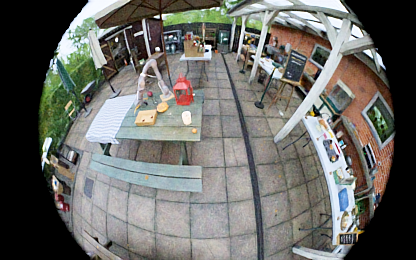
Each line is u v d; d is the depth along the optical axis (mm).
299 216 972
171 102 1105
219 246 803
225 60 4077
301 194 1192
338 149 853
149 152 1485
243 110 2190
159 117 968
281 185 1313
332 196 529
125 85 2704
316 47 1876
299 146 1750
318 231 691
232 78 3021
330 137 1005
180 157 1087
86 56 4040
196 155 1545
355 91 957
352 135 1015
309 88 2730
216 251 754
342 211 369
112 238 483
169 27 3787
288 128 1355
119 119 914
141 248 583
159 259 548
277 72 2049
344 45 254
